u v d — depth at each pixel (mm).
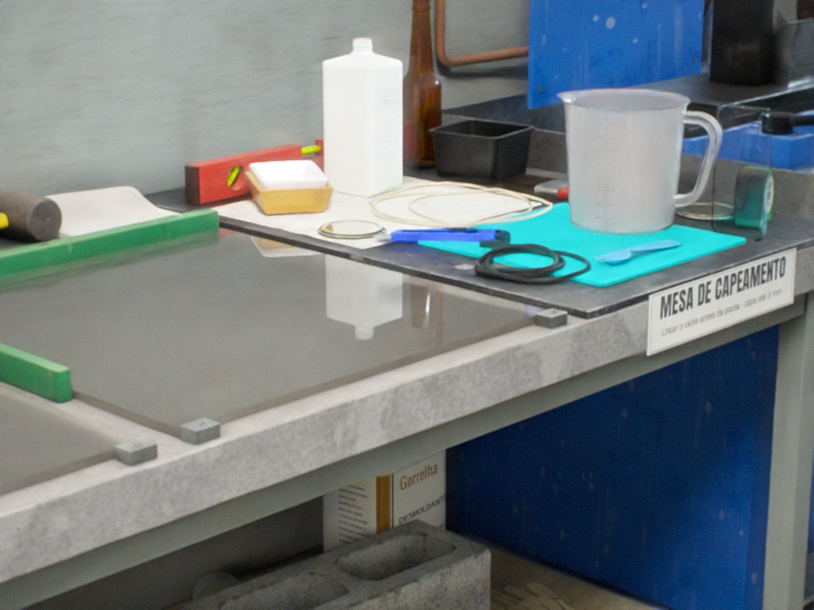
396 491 2559
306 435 1632
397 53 2772
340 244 2187
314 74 2653
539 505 2817
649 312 1992
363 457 1730
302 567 2242
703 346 2131
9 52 2263
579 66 2888
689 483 2600
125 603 2584
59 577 1486
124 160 2428
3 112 2274
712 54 2794
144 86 2428
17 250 2068
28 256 2067
